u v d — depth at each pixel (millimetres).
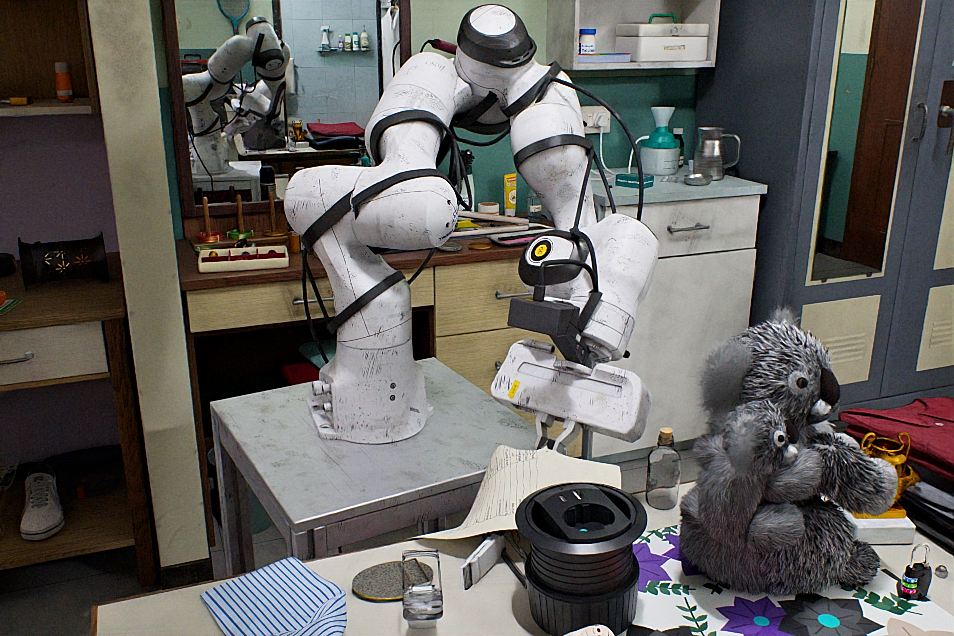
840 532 888
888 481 895
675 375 2688
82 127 2306
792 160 2525
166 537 2054
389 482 1168
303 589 927
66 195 2340
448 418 1357
